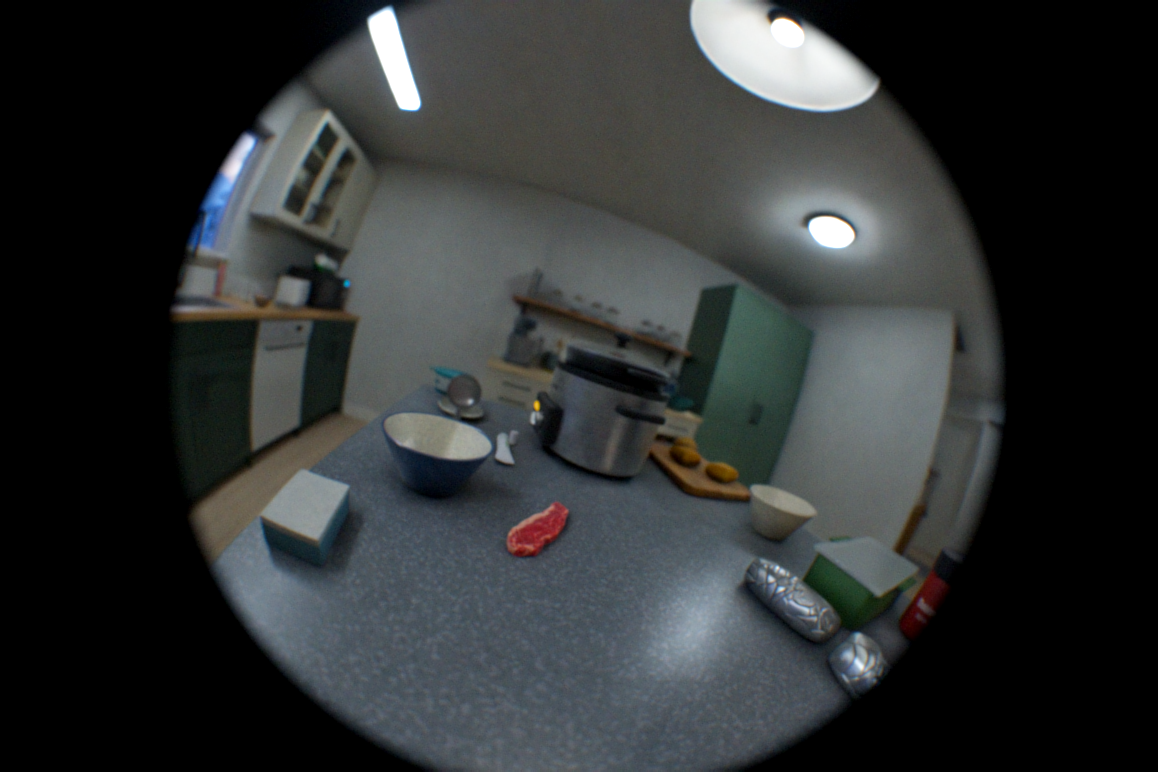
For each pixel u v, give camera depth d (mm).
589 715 125
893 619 194
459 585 225
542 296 2691
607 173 1995
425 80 1081
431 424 434
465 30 708
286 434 1563
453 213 2390
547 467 580
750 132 1083
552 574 285
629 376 588
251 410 1058
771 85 385
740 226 2087
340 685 77
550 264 2661
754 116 960
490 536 317
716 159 1426
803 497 2502
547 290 2692
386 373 2472
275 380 1279
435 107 1379
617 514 467
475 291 2555
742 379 2614
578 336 2805
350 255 2213
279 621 89
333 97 1026
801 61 296
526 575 271
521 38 793
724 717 120
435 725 85
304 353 1580
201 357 595
